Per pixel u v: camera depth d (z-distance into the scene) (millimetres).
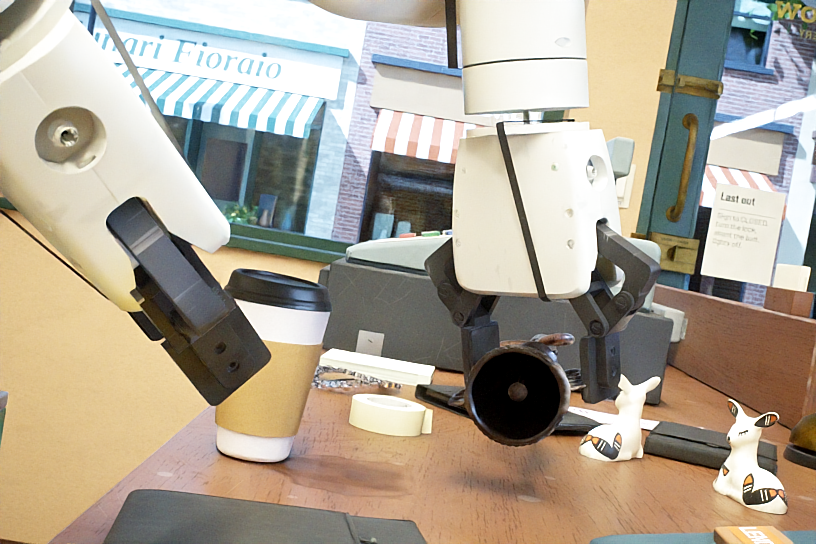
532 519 604
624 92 2727
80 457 2762
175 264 349
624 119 2730
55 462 2762
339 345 1187
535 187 623
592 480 738
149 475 560
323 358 1048
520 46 609
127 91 328
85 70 316
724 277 2766
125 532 408
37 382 2753
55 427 2758
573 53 620
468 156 654
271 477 598
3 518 2768
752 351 1358
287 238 2850
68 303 2745
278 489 576
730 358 1442
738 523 682
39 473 2763
